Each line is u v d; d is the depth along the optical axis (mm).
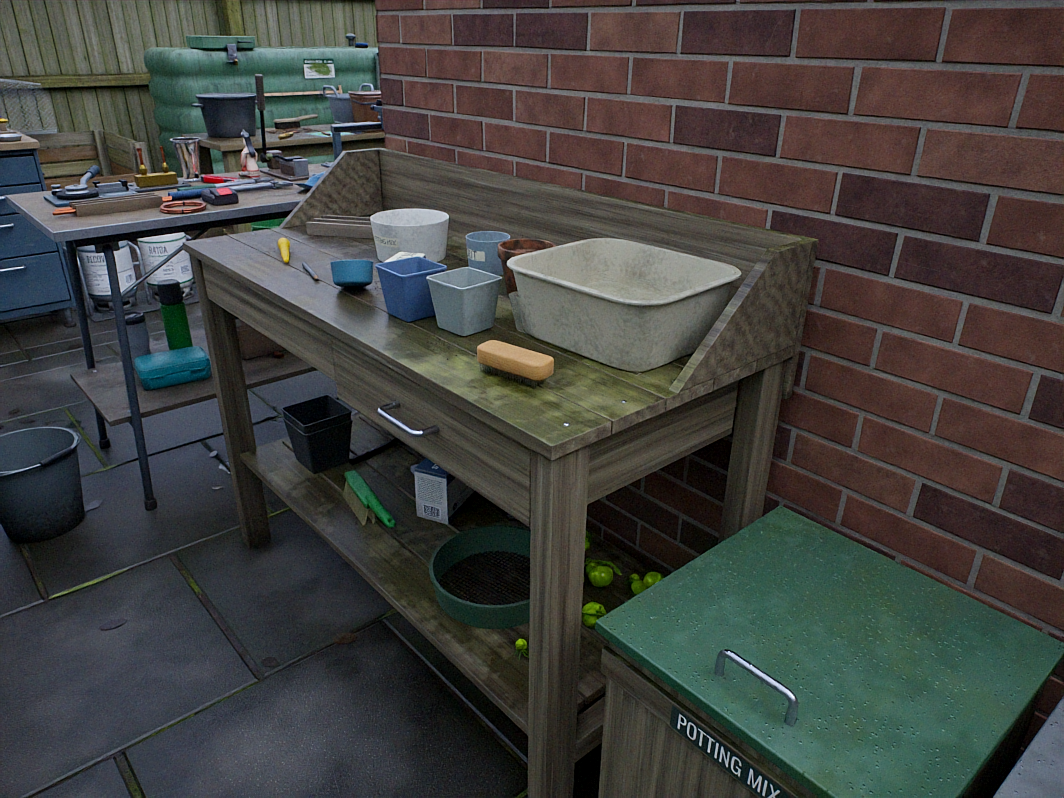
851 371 1273
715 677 957
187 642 1841
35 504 2130
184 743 1581
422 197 1970
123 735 1597
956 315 1123
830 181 1210
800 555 1183
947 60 1040
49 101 5607
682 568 1151
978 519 1181
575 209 1565
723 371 1149
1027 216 1020
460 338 1275
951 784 824
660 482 1690
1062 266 1006
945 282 1122
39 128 5622
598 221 1526
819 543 1211
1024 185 1012
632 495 1770
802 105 1210
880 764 845
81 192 2229
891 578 1135
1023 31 967
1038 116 980
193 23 6048
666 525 1712
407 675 1754
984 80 1015
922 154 1097
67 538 2209
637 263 1372
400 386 1233
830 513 1379
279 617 1922
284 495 1872
